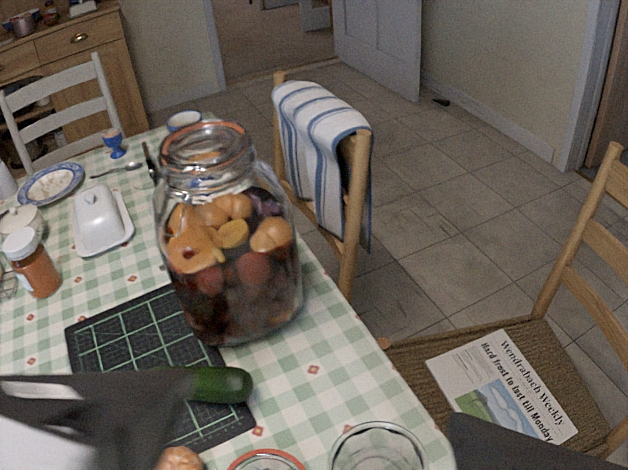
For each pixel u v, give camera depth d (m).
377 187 2.173
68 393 0.077
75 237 0.833
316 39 3.930
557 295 1.589
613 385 1.276
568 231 1.839
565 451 0.088
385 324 1.577
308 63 3.472
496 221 1.926
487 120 2.566
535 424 0.789
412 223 1.961
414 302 1.638
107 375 0.096
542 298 0.950
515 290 1.631
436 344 0.970
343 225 0.942
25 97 1.320
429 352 0.958
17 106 1.314
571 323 1.487
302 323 0.664
